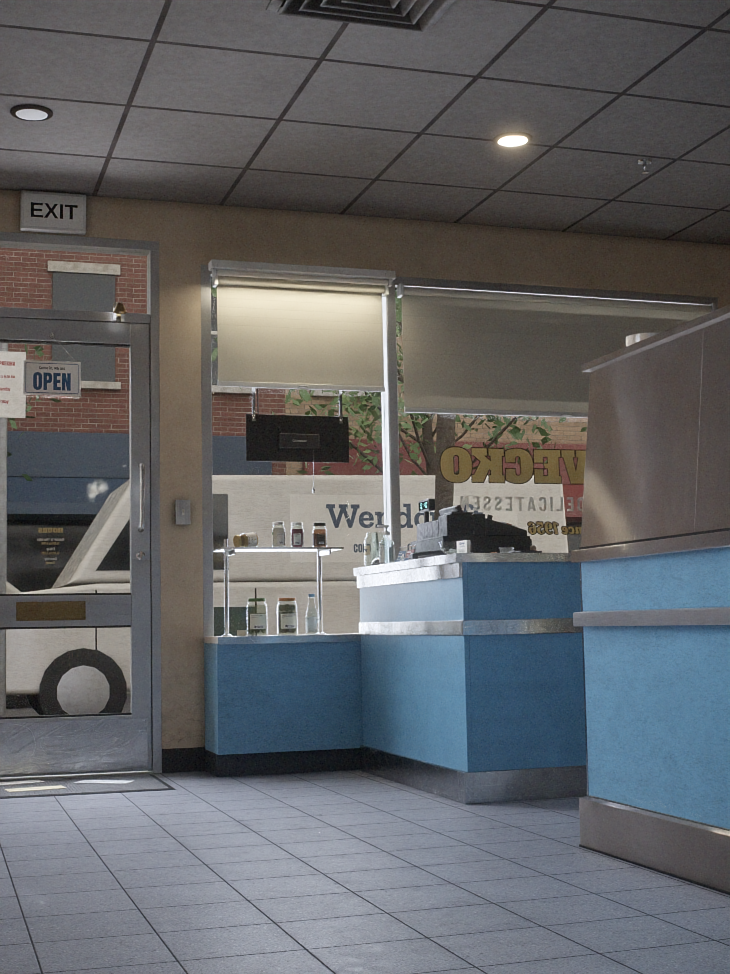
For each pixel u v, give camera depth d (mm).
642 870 3539
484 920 2992
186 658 6248
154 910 3165
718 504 3341
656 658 3608
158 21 4507
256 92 5138
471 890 3332
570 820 4456
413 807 4857
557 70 4983
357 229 6727
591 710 3959
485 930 2894
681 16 4541
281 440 6504
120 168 5959
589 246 7120
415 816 4631
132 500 6251
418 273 6804
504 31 4641
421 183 6256
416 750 5448
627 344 3928
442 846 3998
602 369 4035
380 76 5011
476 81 5074
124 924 3019
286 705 6058
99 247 6328
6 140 5578
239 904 3219
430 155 5880
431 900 3222
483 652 4995
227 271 6370
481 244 6928
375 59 4856
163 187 6234
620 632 3799
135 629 6194
